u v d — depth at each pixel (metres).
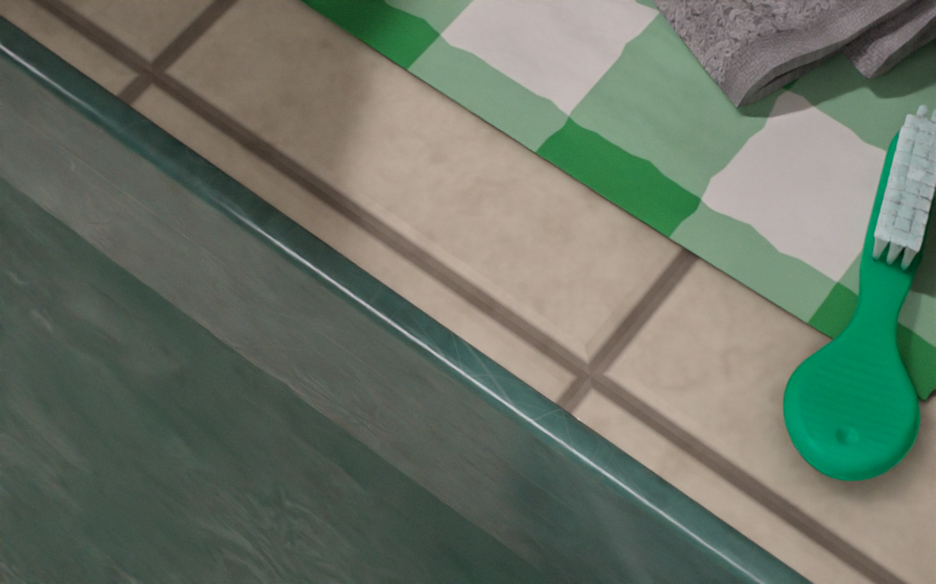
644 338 0.400
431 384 0.405
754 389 0.396
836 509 0.385
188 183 0.413
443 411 0.411
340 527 0.587
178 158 0.414
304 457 0.563
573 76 0.427
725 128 0.422
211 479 0.635
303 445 0.557
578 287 0.405
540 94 0.425
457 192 0.414
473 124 0.422
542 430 0.390
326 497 0.576
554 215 0.413
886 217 0.396
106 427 0.669
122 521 0.746
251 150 0.417
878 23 0.421
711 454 0.389
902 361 0.398
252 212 0.409
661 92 0.426
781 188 0.416
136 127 0.418
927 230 0.413
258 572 0.677
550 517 0.415
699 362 0.398
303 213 0.411
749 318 0.403
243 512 0.638
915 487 0.387
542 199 0.414
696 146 0.420
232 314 0.447
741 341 0.401
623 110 0.423
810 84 0.429
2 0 0.433
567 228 0.411
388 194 0.413
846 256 0.409
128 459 0.680
